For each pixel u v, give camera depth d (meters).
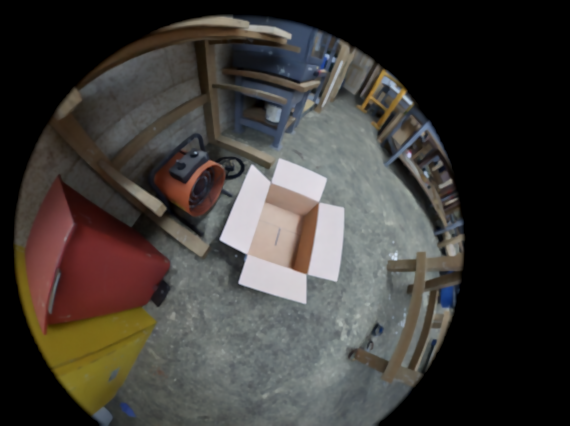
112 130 0.267
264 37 0.113
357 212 0.692
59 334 0.110
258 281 0.401
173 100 0.376
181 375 0.458
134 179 0.493
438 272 0.600
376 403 0.317
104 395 0.192
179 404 0.402
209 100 0.473
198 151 0.380
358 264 0.611
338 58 0.348
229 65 0.390
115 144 0.313
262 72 0.368
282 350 0.508
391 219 0.704
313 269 0.441
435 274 0.595
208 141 0.769
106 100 0.170
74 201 0.178
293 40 0.151
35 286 0.084
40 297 0.082
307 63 0.239
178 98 0.385
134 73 0.166
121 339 0.283
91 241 0.175
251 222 0.467
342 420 0.323
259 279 0.406
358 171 0.793
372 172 0.815
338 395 0.409
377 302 0.556
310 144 0.822
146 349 0.480
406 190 0.832
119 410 0.308
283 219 0.650
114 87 0.156
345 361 0.475
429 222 0.767
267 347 0.512
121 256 0.270
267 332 0.530
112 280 0.266
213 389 0.446
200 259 0.600
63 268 0.123
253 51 0.254
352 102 1.437
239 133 0.806
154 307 0.538
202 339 0.515
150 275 0.439
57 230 0.116
